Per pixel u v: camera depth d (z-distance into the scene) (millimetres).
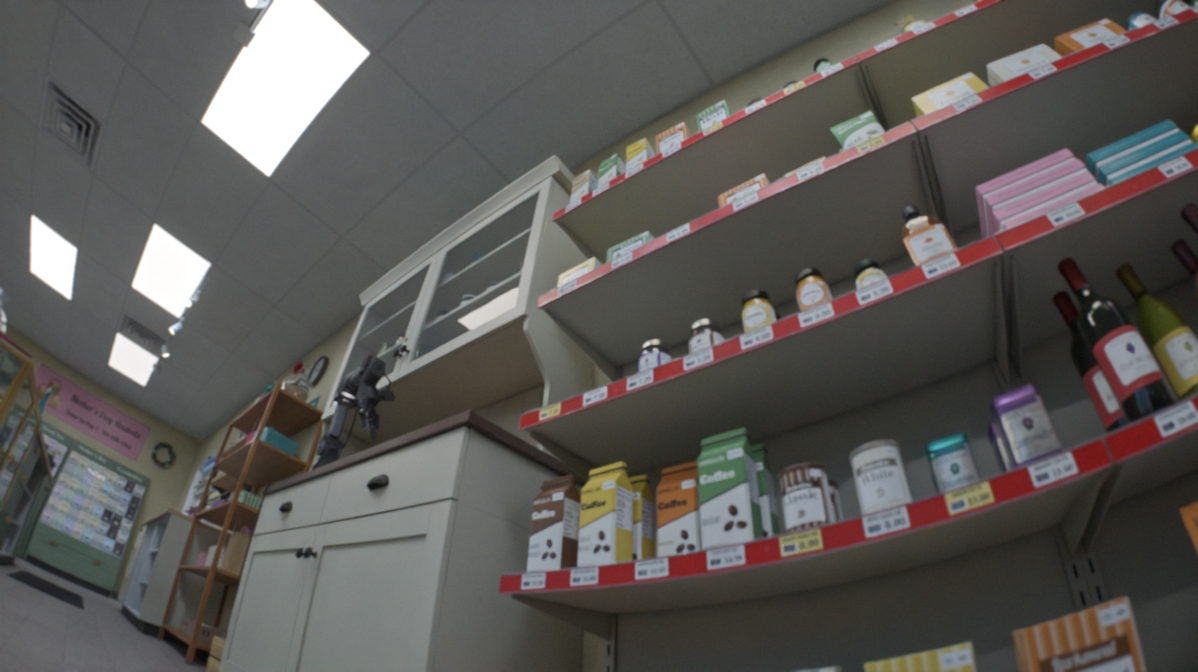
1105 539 588
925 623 715
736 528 709
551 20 2011
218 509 2448
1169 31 577
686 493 876
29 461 1796
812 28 1985
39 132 2055
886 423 968
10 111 1862
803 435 1072
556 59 2162
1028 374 821
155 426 5504
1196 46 576
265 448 2578
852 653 760
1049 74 723
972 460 623
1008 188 703
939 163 928
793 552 619
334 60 2087
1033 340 825
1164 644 435
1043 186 662
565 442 1151
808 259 1171
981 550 723
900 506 567
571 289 1270
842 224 1080
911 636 717
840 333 819
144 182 2535
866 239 1111
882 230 1086
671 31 2048
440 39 2058
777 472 1062
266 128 2348
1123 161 576
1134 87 696
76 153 2244
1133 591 514
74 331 3943
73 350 4268
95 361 4438
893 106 1186
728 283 1245
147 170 2463
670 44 2098
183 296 3477
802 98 1197
